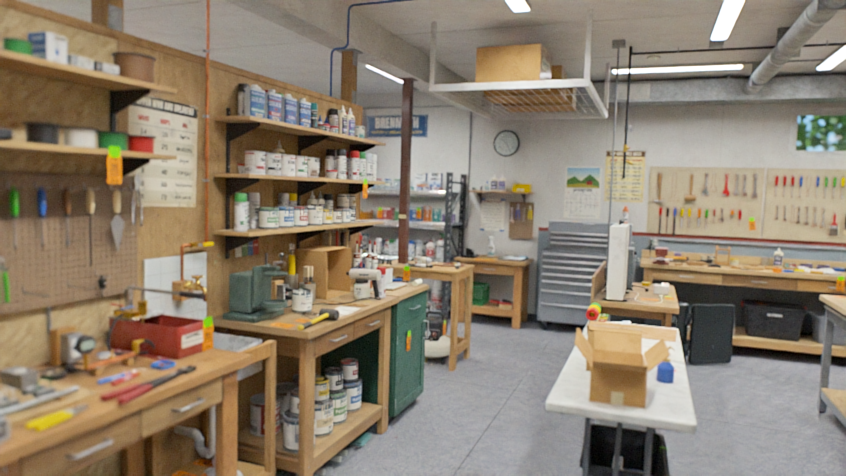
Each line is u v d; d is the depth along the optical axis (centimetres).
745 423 422.2
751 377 532.8
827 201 615.1
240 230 305.9
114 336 245.1
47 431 163.3
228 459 241.1
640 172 683.5
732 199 648.0
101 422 178.1
